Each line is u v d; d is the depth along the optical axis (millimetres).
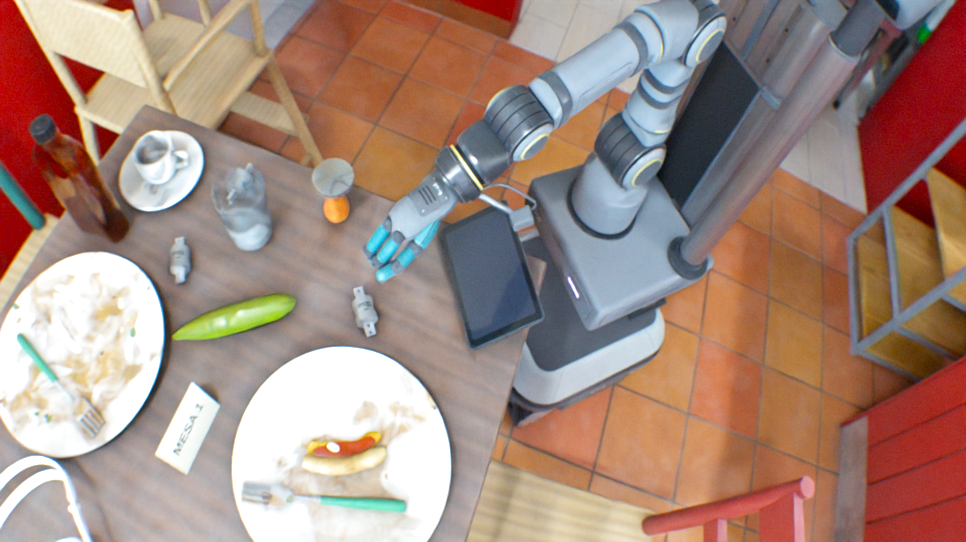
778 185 2092
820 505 1507
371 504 612
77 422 589
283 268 752
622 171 910
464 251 789
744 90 871
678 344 1679
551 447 1468
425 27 2134
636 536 946
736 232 1932
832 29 699
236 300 718
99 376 624
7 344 601
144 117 826
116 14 740
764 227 1971
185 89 1094
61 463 572
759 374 1680
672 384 1613
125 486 581
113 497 571
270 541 575
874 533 1293
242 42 1183
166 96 884
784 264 1908
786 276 1885
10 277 933
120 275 682
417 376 718
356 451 647
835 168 2225
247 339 697
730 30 858
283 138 1773
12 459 556
